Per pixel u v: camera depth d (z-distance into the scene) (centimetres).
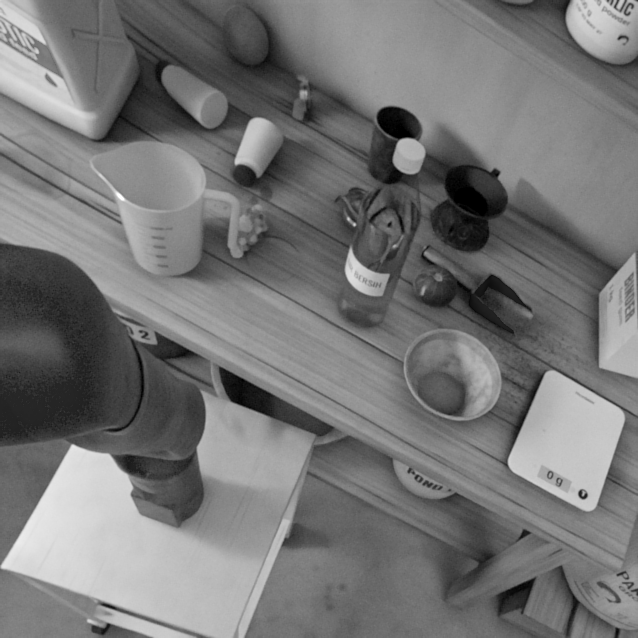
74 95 89.9
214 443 98.5
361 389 97.6
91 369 27.6
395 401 98.9
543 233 122.4
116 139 97.5
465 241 112.0
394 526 172.0
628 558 132.2
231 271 96.7
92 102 91.7
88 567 86.5
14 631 133.8
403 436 97.4
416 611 166.2
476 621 171.0
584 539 102.4
